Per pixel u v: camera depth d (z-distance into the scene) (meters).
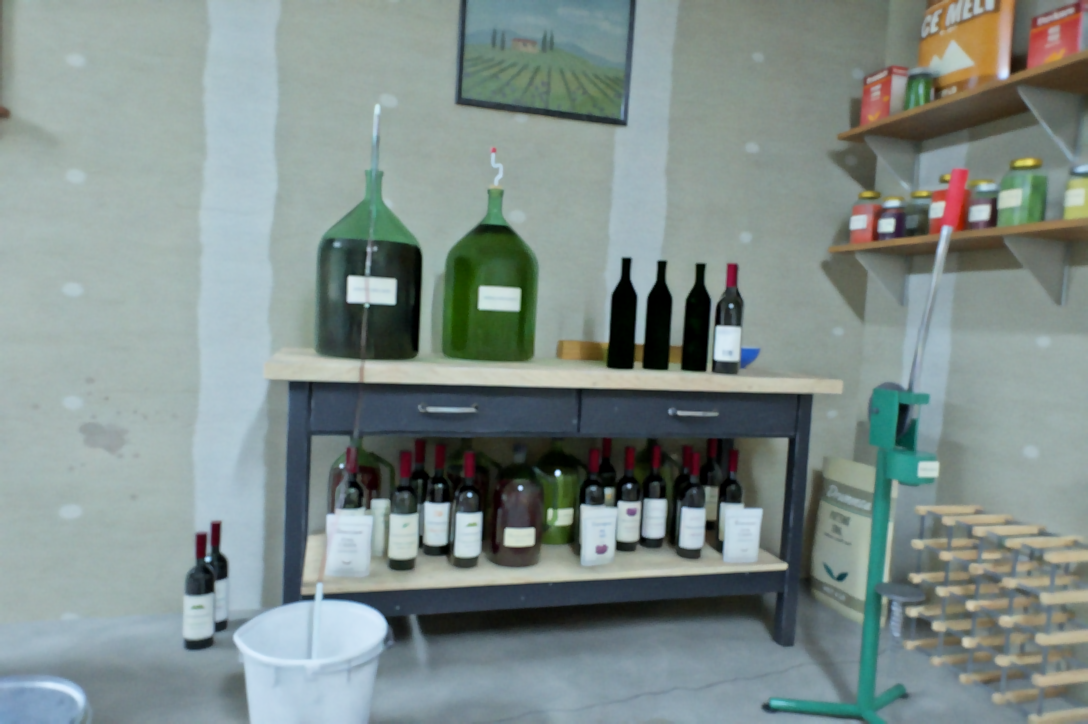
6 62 1.877
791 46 2.489
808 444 2.047
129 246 1.986
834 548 2.369
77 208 1.945
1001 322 2.103
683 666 1.929
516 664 1.891
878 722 1.635
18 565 1.970
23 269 1.922
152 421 2.033
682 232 2.430
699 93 2.409
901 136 2.368
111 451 2.011
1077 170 1.668
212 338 2.060
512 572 1.872
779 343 2.563
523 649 1.977
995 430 2.110
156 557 2.062
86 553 2.013
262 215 2.071
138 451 2.029
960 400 2.232
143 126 1.973
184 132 2.001
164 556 2.068
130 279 1.992
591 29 2.277
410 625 2.089
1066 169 1.930
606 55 2.299
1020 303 2.047
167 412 2.042
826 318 2.608
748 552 2.043
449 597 1.806
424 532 1.965
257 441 2.113
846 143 2.577
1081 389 1.871
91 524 2.011
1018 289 2.054
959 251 2.247
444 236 2.216
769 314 2.543
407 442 2.232
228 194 2.043
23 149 1.902
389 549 1.841
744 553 2.039
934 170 2.361
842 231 2.599
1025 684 1.930
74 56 1.917
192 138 2.008
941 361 2.307
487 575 1.842
